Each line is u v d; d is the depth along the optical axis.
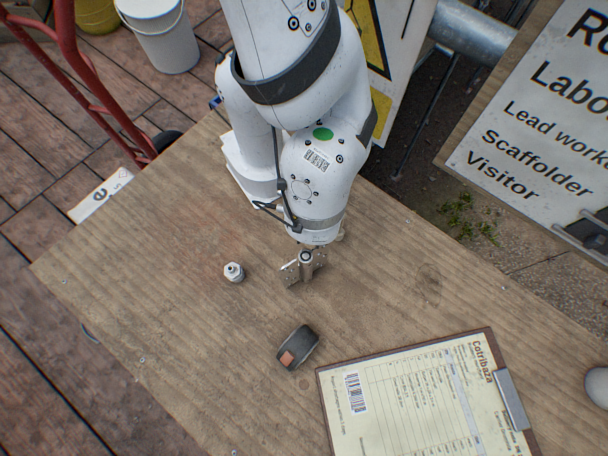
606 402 0.494
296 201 0.335
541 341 0.554
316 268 0.581
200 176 0.657
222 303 0.566
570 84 0.339
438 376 0.526
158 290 0.572
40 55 0.806
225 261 0.593
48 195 1.511
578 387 0.529
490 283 0.589
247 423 0.501
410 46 0.444
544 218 0.498
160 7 1.503
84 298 0.564
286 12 0.210
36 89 1.735
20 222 1.461
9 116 1.668
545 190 0.458
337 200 0.331
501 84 0.389
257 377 0.524
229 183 0.652
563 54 0.324
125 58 1.829
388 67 0.495
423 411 0.507
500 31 0.380
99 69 1.795
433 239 0.618
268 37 0.219
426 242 0.615
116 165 1.577
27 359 1.258
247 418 0.503
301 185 0.313
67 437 1.166
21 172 1.551
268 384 0.521
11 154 1.586
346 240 0.613
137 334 0.544
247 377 0.524
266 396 0.515
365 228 0.623
